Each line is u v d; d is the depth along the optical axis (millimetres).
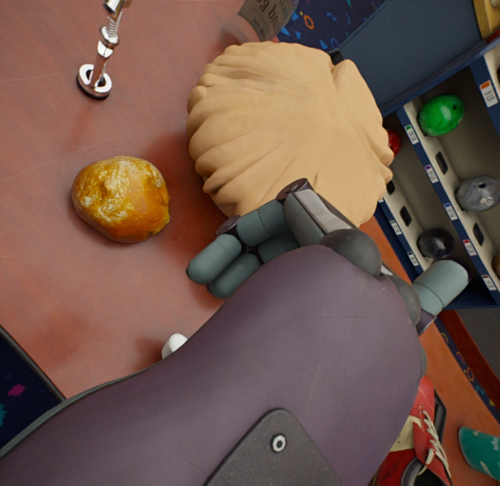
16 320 308
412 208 2385
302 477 61
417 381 84
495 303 2098
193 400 57
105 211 335
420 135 1888
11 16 376
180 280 414
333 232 83
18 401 997
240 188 345
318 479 63
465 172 2071
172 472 52
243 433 57
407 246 2236
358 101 389
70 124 378
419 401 579
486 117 1887
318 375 63
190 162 467
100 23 434
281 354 61
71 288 339
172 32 504
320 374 63
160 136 447
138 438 54
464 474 696
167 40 494
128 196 336
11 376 998
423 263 2291
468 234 1980
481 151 1972
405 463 495
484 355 2683
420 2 1871
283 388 60
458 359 2746
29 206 334
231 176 343
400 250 2331
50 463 52
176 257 418
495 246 2192
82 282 346
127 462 52
